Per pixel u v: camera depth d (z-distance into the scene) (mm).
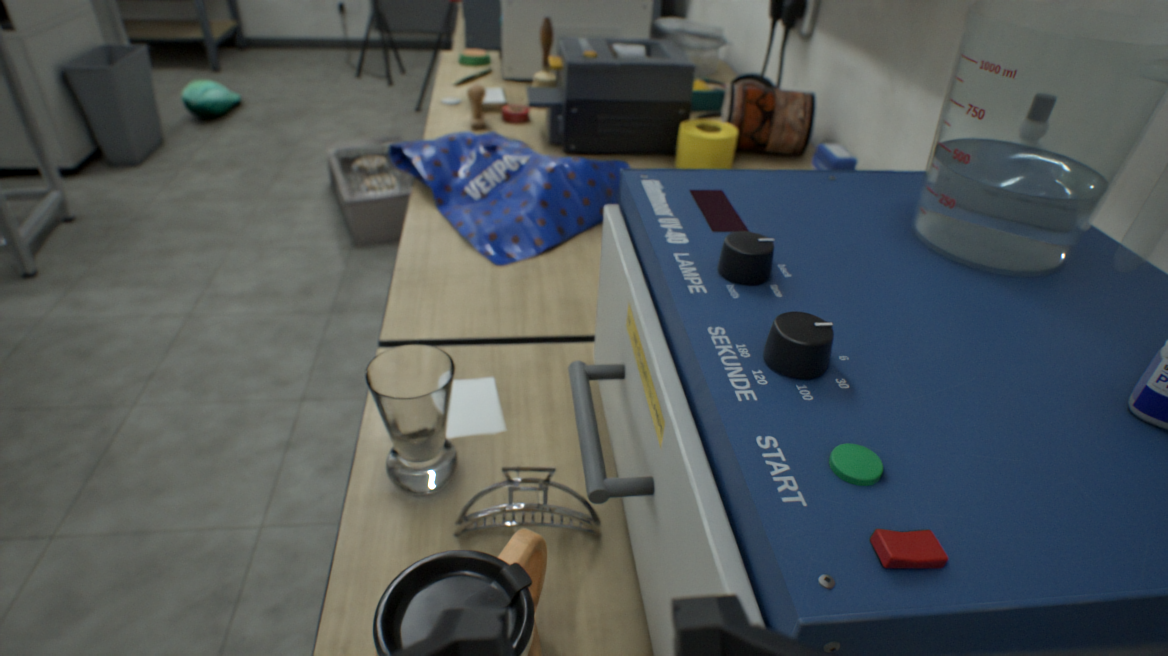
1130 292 438
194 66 4617
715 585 289
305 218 2883
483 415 627
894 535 263
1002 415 334
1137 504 290
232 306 2337
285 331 2235
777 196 533
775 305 405
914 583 254
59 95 2969
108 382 1995
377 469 568
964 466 304
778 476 295
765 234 479
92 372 2027
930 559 256
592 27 1432
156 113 3395
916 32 948
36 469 1717
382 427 609
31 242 2626
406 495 548
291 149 3492
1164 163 597
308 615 1435
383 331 724
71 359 2071
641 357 429
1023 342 386
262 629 1405
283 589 1481
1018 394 348
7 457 1745
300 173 3255
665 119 1129
